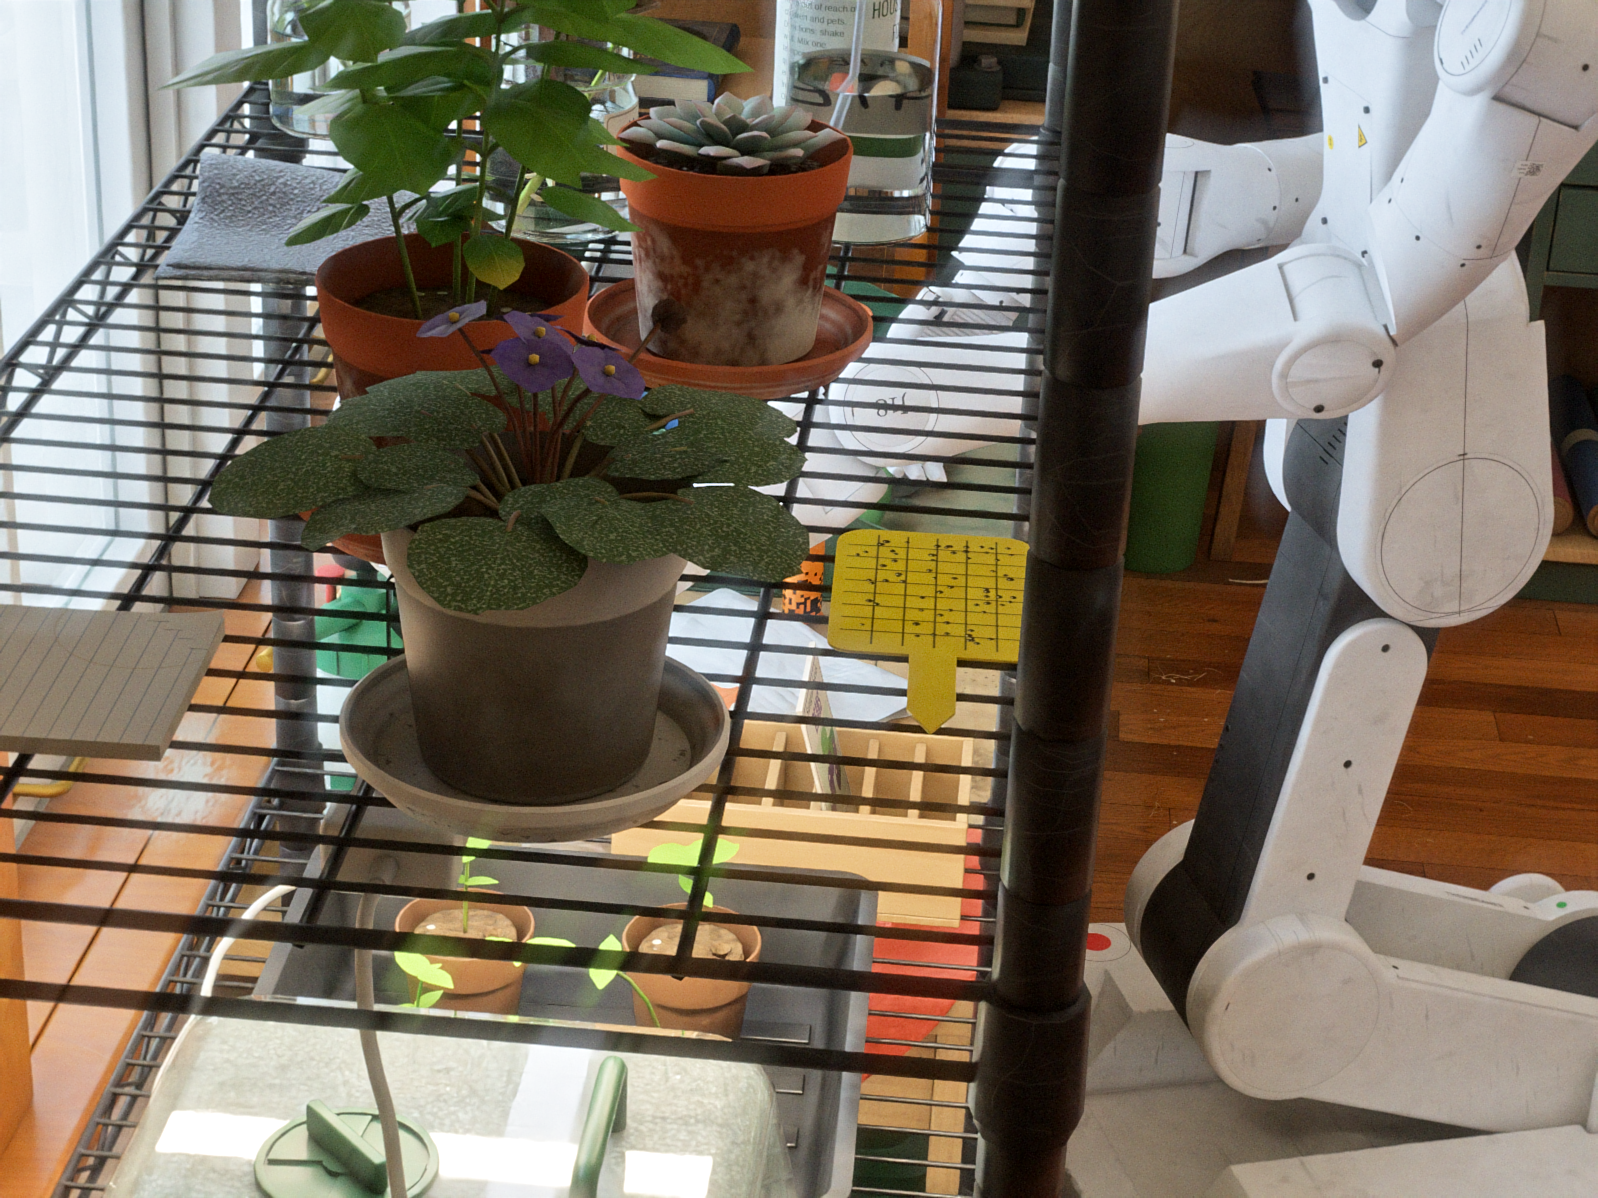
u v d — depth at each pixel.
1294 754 2.378
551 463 0.918
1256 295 2.105
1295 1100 2.688
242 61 1.024
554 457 0.916
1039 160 1.605
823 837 0.931
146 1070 1.549
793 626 2.310
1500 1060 2.506
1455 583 2.295
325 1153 1.127
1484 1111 2.525
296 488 0.895
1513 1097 2.526
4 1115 1.577
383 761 0.950
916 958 1.923
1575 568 4.328
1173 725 3.960
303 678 1.009
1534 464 2.266
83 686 0.983
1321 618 2.342
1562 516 4.313
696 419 0.946
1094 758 0.819
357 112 1.032
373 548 1.073
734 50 3.080
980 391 1.267
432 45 1.045
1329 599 2.333
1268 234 2.365
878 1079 1.953
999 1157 0.873
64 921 0.876
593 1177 1.075
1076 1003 0.854
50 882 1.823
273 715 0.987
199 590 2.173
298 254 1.354
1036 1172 0.873
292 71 1.016
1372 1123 2.662
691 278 1.231
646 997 1.377
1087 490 0.782
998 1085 0.859
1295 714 2.368
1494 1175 2.470
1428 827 3.750
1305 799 2.388
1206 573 4.383
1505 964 2.681
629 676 0.919
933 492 2.582
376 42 0.990
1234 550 4.459
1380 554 2.267
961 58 3.276
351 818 0.935
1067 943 0.842
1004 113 3.249
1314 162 2.381
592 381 0.881
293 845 1.817
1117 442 0.779
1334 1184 2.449
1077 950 0.845
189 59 2.008
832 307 1.307
